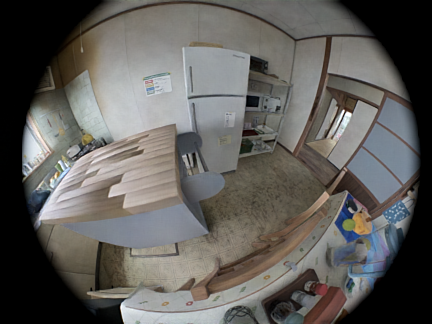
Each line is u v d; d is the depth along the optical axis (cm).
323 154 188.3
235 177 133.5
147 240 38.0
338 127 309.7
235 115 83.1
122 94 69.8
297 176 131.9
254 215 91.3
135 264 40.7
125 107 81.8
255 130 149.3
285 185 120.0
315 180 122.4
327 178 123.0
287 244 14.2
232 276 10.8
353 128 88.1
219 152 106.3
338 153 135.3
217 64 49.9
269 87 128.6
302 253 18.5
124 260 39.1
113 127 87.4
